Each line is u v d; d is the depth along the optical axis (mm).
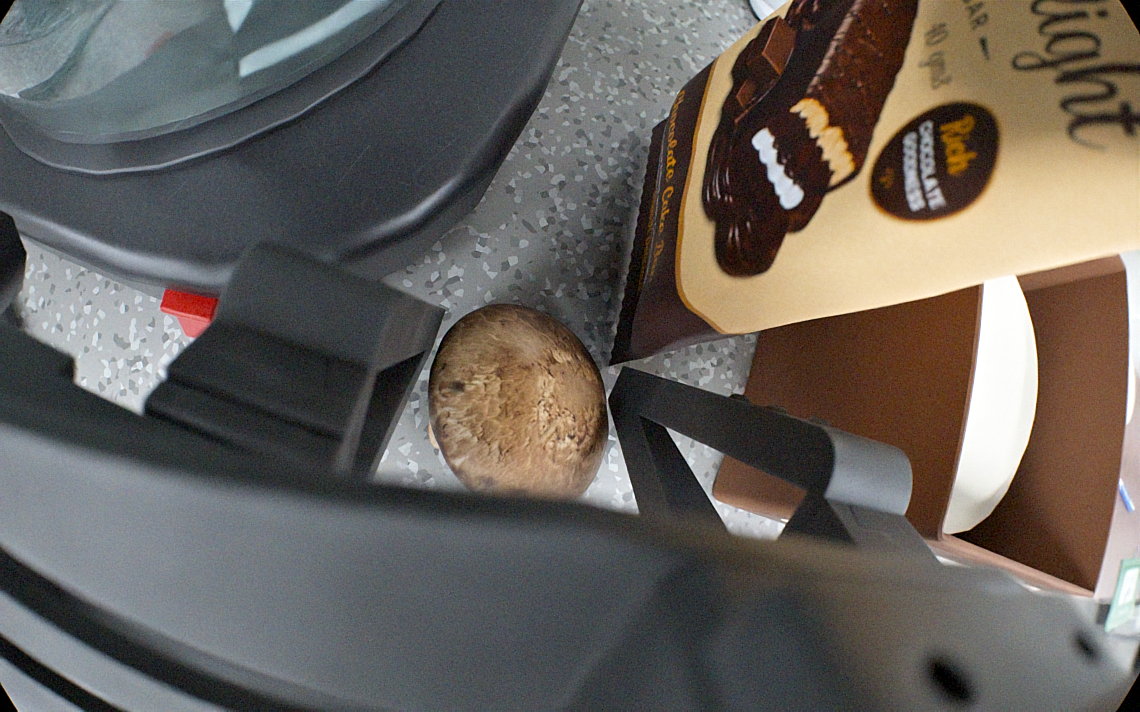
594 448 128
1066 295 184
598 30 174
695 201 115
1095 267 165
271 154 100
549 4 122
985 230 52
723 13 193
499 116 116
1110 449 142
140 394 122
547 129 165
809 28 86
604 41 174
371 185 106
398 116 109
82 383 116
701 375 172
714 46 189
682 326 123
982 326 153
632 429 134
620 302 166
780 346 167
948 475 93
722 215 103
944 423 99
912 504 99
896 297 74
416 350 102
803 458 81
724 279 99
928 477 98
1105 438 146
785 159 85
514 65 118
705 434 107
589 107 170
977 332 99
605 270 166
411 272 149
